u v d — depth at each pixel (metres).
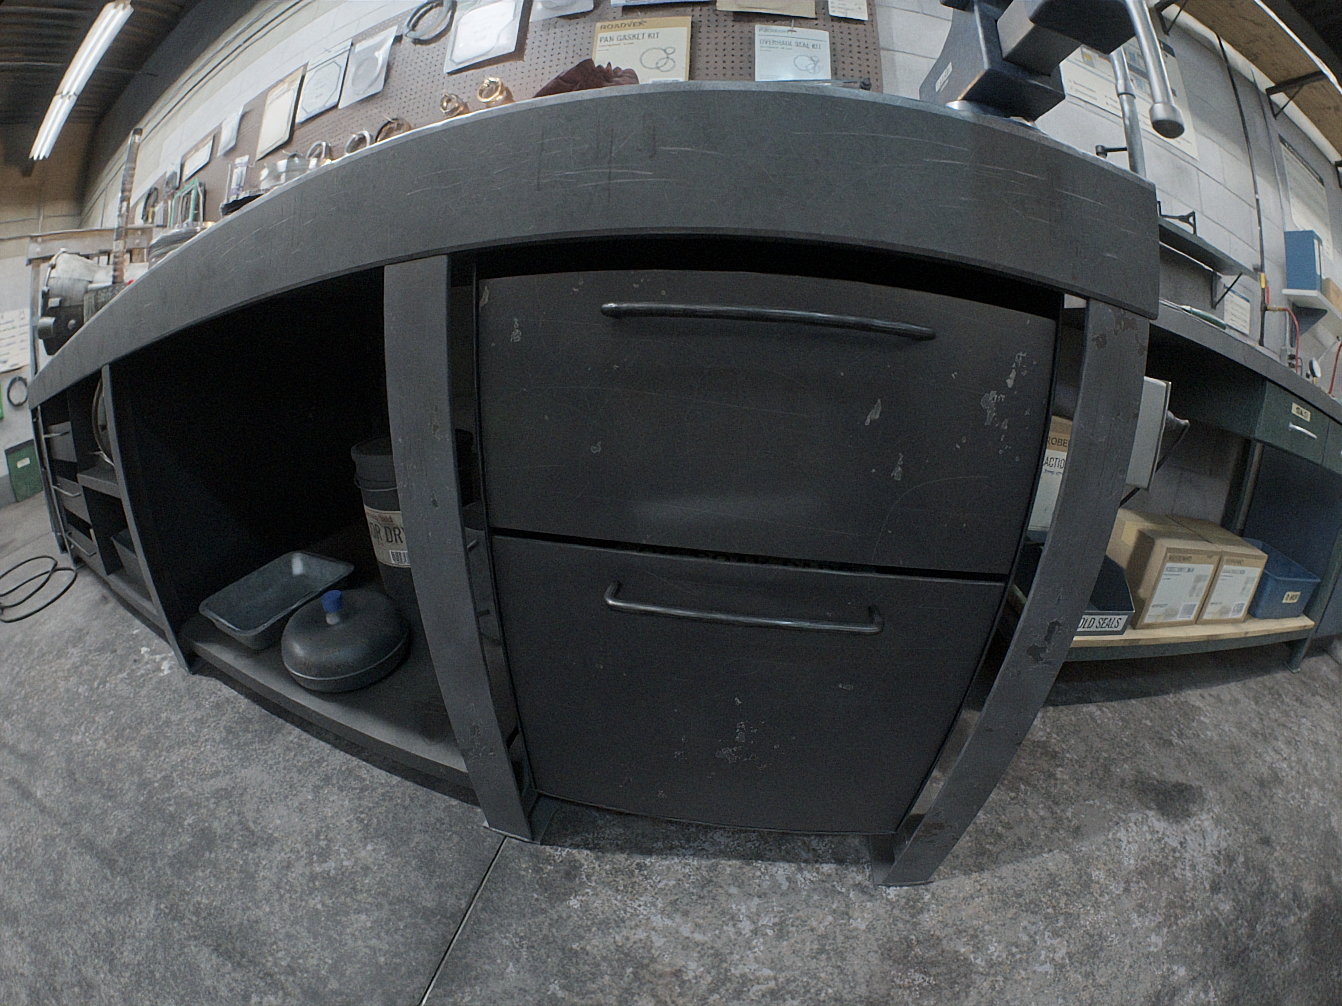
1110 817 0.520
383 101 1.160
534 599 0.470
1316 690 0.503
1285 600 0.633
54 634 0.603
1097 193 0.227
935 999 0.329
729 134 0.273
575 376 0.388
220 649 0.728
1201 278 0.906
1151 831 0.451
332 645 0.692
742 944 0.455
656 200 0.298
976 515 0.369
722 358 0.365
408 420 0.393
